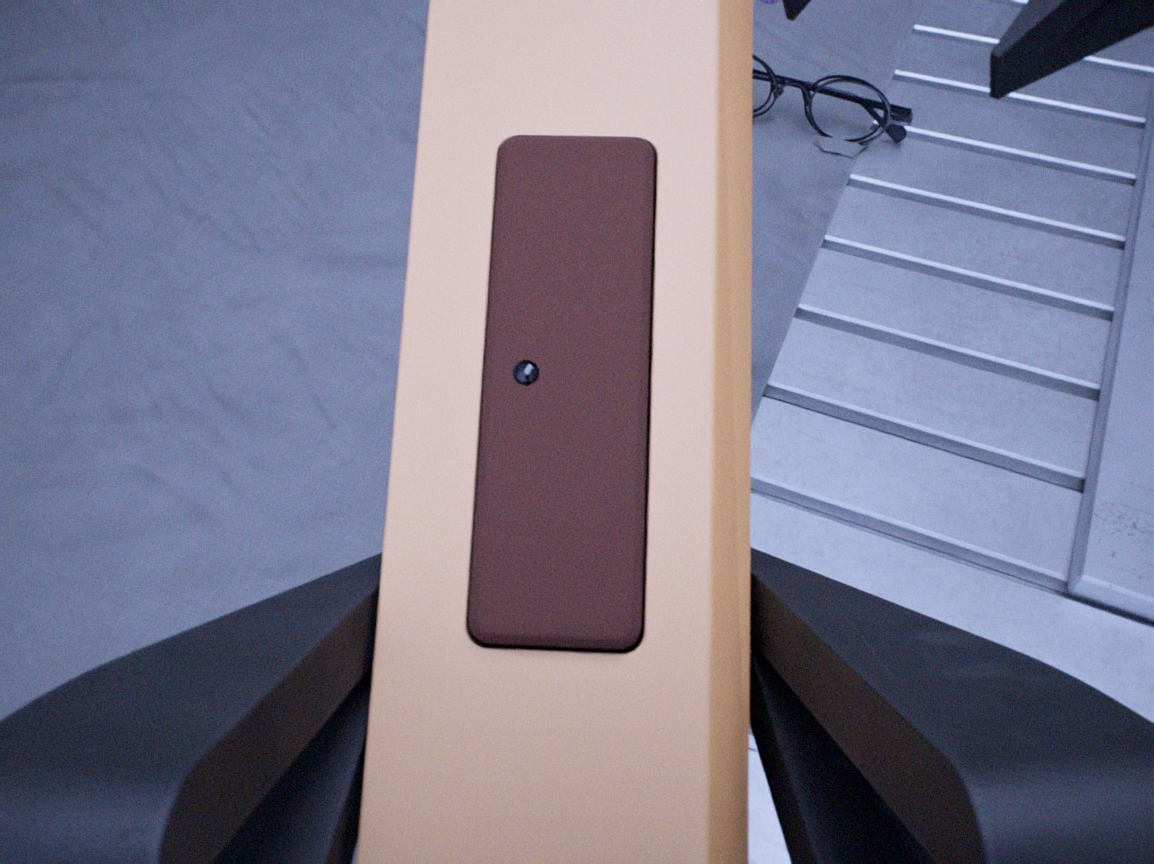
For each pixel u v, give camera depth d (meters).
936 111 0.592
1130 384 0.442
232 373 0.494
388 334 0.504
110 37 0.692
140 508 0.447
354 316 0.513
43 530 0.443
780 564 0.126
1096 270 0.506
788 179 0.561
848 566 0.411
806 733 0.116
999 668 0.089
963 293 0.501
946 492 0.430
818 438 0.451
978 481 0.433
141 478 0.457
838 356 0.480
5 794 0.069
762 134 0.587
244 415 0.477
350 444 0.463
